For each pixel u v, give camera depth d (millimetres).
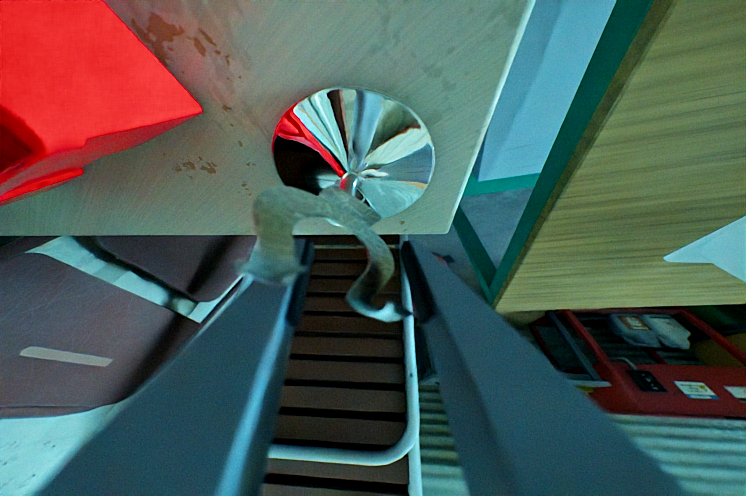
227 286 717
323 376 458
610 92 133
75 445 435
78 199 149
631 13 118
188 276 581
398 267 580
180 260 554
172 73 88
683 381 1049
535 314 1446
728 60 114
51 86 53
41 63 53
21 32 51
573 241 238
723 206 191
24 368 331
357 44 78
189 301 651
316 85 89
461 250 1248
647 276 290
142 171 128
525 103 461
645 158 159
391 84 88
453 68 83
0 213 166
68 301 366
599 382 1047
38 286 333
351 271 584
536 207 230
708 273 278
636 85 124
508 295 357
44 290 339
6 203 112
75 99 57
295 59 83
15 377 324
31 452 363
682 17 102
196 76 88
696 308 1423
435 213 145
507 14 71
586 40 379
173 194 142
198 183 133
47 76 53
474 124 99
